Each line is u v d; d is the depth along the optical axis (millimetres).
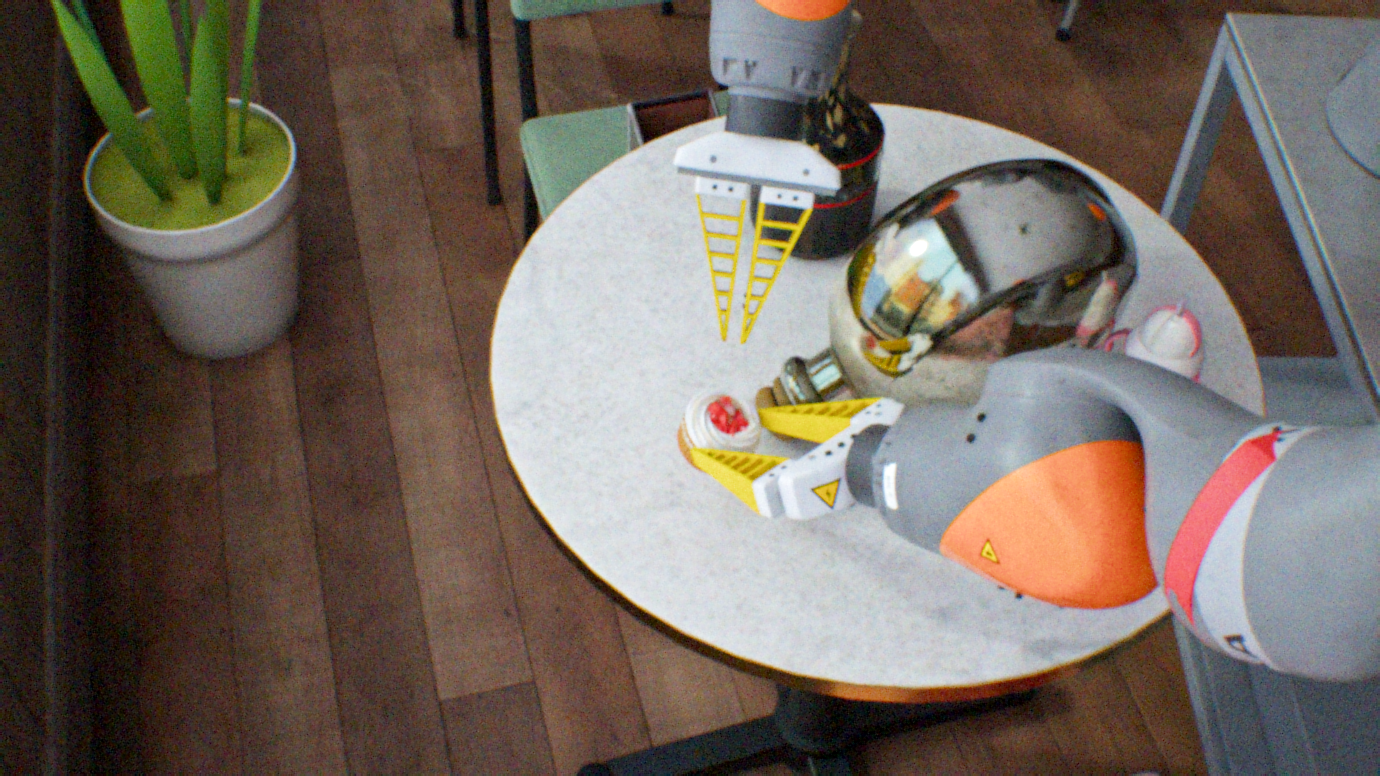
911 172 1564
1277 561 772
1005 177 1173
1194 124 1914
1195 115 1910
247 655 2008
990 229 1148
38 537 1906
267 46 2877
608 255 1466
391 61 2859
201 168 2084
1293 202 1611
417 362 2363
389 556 2123
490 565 2120
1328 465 769
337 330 2401
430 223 2571
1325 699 1740
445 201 2608
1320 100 1698
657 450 1311
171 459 2219
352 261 2503
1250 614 789
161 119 2098
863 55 2927
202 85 1931
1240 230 2641
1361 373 1447
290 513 2164
